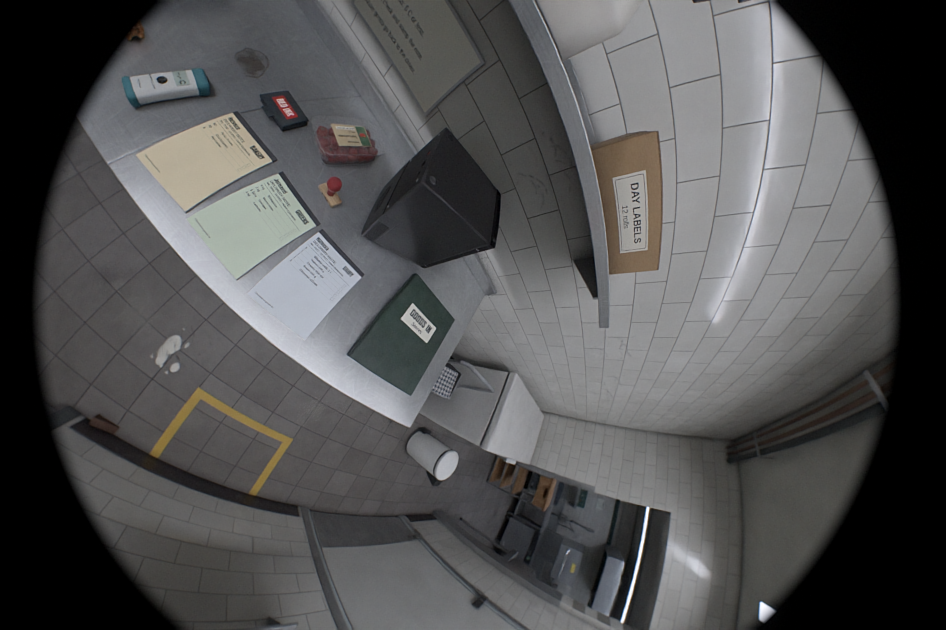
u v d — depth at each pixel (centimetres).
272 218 26.4
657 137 14.5
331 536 64.1
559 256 56.0
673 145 21.9
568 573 164.8
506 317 93.2
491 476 239.8
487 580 75.9
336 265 37.3
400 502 127.0
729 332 37.4
